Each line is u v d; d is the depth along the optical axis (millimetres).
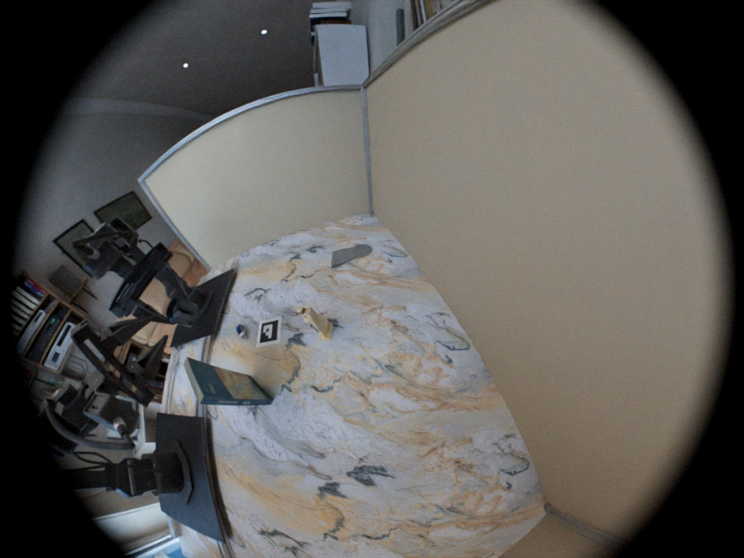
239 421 218
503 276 215
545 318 144
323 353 356
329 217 788
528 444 135
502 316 235
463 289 338
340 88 291
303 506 106
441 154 237
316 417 255
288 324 411
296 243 691
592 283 69
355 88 304
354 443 220
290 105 296
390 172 475
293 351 358
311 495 129
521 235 159
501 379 246
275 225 690
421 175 332
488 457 157
